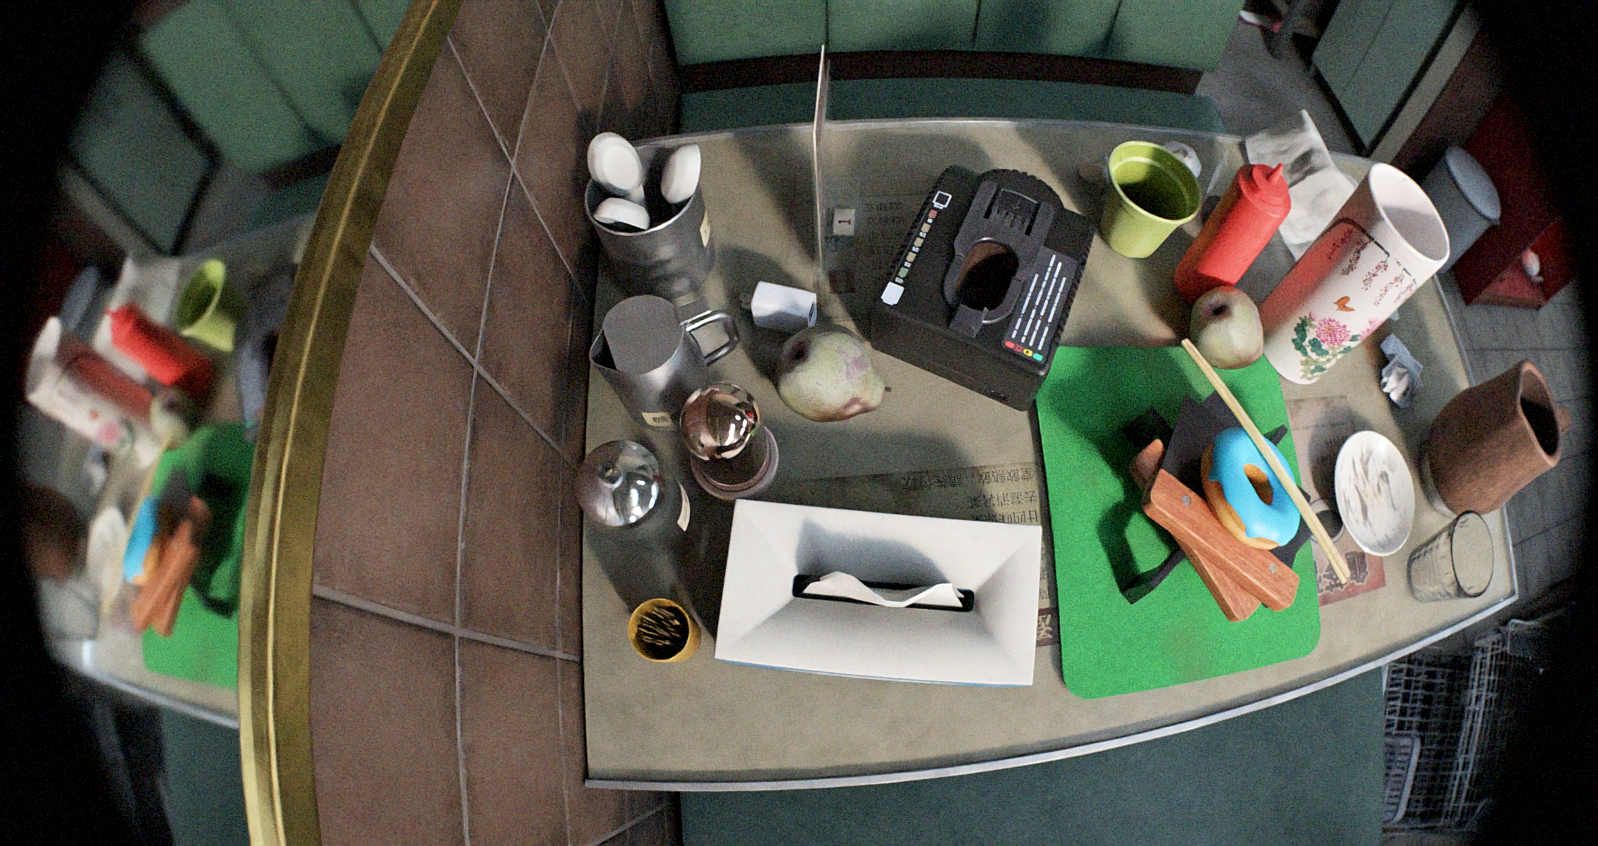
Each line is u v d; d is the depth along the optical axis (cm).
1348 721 71.3
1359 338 48.7
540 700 44.0
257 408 18.7
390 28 25.5
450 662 32.8
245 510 17.7
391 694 26.7
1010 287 53.6
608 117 70.9
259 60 16.8
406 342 31.6
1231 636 49.9
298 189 20.6
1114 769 73.3
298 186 20.6
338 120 22.7
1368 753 68.9
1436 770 89.1
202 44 13.5
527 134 47.9
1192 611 51.0
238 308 17.6
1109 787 72.5
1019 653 45.1
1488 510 44.6
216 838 12.3
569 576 53.3
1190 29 98.1
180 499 14.5
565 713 48.1
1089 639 50.9
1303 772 69.7
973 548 47.8
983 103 109.9
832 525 48.9
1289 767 70.3
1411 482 51.4
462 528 36.8
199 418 15.7
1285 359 56.3
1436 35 106.6
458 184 37.0
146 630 12.1
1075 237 55.8
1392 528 51.1
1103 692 49.3
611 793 55.1
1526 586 112.1
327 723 21.5
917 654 45.5
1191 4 92.6
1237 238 50.7
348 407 26.3
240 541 17.2
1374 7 129.1
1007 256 55.5
